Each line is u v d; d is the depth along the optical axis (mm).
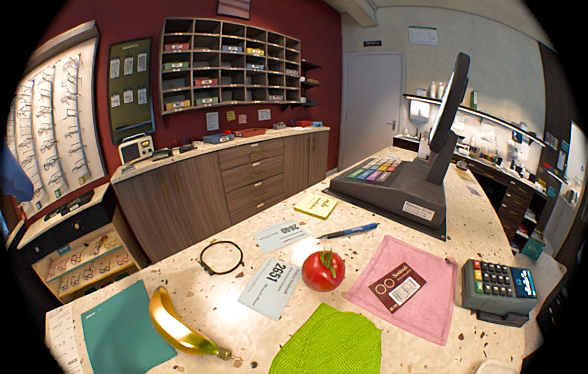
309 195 416
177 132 1079
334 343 126
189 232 1069
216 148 1049
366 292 187
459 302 129
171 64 687
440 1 642
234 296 185
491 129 1064
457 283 158
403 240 270
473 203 361
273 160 1476
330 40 1902
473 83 1042
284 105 1711
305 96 1937
